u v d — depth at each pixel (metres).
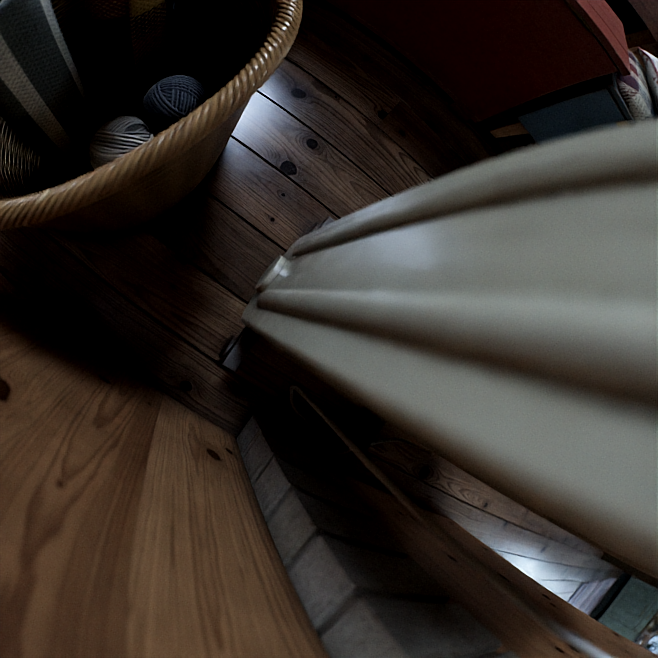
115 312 0.440
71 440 0.203
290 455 0.431
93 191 0.177
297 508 0.288
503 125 0.598
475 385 0.076
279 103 0.481
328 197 0.531
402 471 0.648
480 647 0.148
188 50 0.374
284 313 0.250
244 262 0.500
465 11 0.335
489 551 0.556
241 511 0.298
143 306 0.455
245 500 0.328
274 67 0.208
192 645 0.107
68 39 0.229
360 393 0.116
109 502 0.177
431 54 0.472
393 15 0.418
